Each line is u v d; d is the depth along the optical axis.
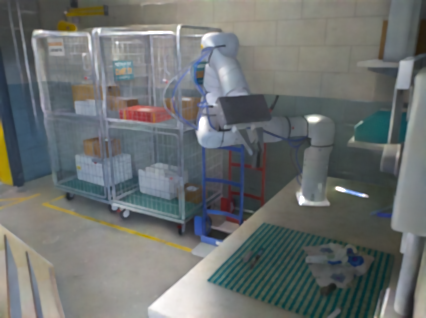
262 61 3.123
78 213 3.676
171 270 2.725
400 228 0.322
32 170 4.601
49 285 2.102
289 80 3.051
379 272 0.978
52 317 1.851
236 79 0.951
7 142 4.247
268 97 3.187
